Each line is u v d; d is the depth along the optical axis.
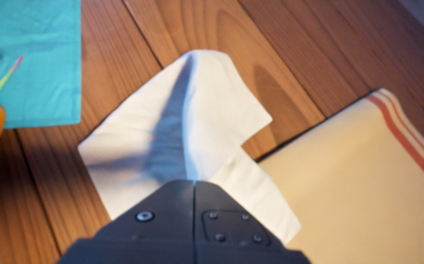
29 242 0.192
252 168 0.227
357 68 0.347
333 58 0.345
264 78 0.305
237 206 0.112
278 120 0.285
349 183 0.264
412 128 0.312
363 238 0.243
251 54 0.317
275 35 0.339
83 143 0.219
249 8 0.350
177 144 0.246
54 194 0.208
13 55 0.248
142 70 0.274
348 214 0.250
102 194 0.215
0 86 0.218
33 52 0.253
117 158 0.227
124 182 0.222
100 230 0.081
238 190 0.210
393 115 0.311
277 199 0.221
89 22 0.284
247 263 0.063
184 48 0.298
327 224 0.241
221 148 0.192
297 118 0.292
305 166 0.254
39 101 0.235
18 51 0.250
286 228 0.216
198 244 0.069
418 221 0.264
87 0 0.296
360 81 0.338
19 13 0.269
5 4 0.269
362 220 0.250
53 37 0.266
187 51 0.297
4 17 0.263
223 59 0.288
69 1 0.289
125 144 0.233
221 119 0.232
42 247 0.192
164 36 0.299
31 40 0.258
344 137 0.278
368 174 0.274
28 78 0.241
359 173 0.272
